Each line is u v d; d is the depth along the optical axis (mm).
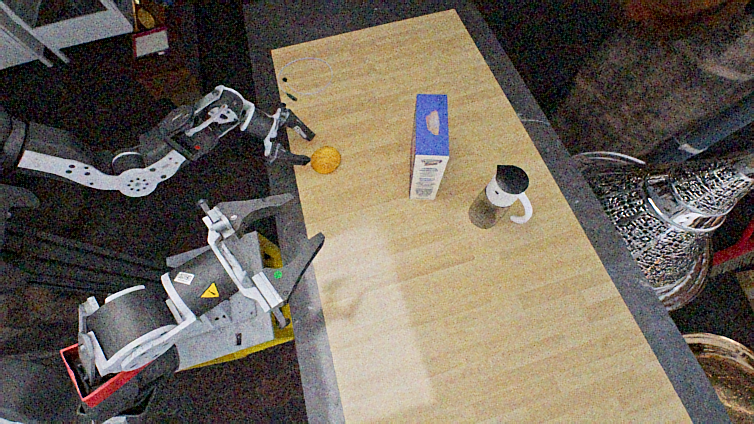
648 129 1185
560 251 661
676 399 548
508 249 666
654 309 611
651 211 839
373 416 553
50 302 1268
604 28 2059
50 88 2002
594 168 1088
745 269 1410
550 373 571
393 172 750
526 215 544
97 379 279
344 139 793
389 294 637
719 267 1380
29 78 2047
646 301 617
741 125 1036
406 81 864
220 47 2101
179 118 565
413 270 655
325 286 648
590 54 1346
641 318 605
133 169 550
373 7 997
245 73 1997
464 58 892
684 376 564
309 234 695
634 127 1217
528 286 634
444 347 595
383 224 698
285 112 685
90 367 259
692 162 810
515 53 1992
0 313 1079
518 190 518
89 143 1816
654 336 592
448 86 852
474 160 756
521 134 782
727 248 1367
